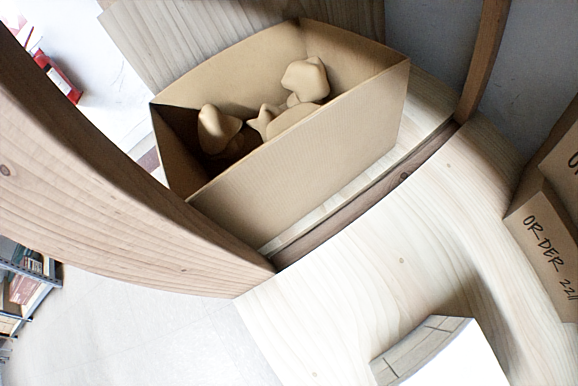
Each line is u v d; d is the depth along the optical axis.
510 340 0.151
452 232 0.291
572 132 0.076
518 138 0.300
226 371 0.432
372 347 0.252
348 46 0.313
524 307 0.165
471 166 0.325
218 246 0.189
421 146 0.398
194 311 0.532
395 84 0.247
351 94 0.219
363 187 0.376
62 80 0.466
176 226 0.138
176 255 0.162
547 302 0.135
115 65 0.650
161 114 0.368
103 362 0.483
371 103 0.250
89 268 0.115
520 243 0.216
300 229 0.372
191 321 0.519
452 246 0.282
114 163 0.098
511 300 0.187
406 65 0.229
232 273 0.249
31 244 0.069
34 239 0.069
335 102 0.216
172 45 0.300
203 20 0.293
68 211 0.079
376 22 0.445
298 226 0.375
